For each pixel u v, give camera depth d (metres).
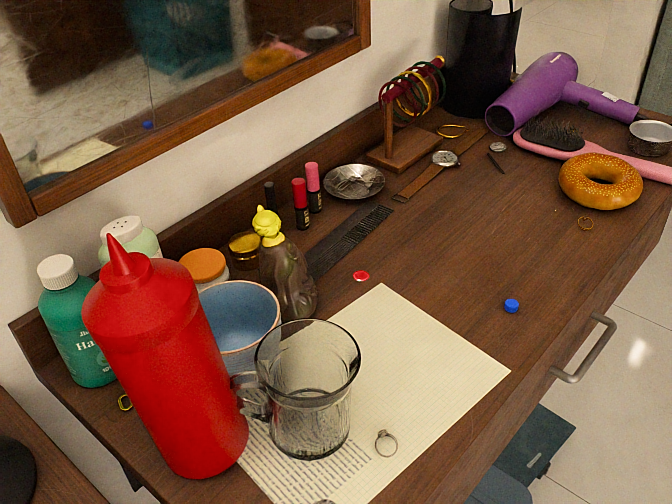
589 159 0.833
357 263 0.745
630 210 0.800
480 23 0.896
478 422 0.571
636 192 0.787
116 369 0.451
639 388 1.553
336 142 0.871
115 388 0.619
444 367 0.620
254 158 0.782
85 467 0.775
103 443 0.589
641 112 0.990
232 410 0.522
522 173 0.874
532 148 0.900
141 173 0.661
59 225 0.612
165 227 0.716
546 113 1.001
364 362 0.629
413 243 0.769
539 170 0.878
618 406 1.515
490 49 0.919
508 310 0.671
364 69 0.879
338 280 0.724
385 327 0.664
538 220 0.792
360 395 0.599
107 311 0.422
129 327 0.418
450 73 0.973
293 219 0.816
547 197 0.829
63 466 0.555
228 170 0.756
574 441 1.448
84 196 0.620
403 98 0.954
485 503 1.143
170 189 0.699
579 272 0.716
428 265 0.737
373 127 0.925
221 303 0.627
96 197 0.631
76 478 0.545
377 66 0.899
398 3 0.877
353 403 0.592
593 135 0.943
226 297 0.625
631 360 1.620
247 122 0.748
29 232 0.590
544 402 1.533
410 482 0.529
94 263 0.661
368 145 0.934
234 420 0.527
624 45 1.892
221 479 0.539
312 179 0.788
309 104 0.820
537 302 0.683
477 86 0.959
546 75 0.959
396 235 0.782
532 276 0.715
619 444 1.437
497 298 0.690
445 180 0.870
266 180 0.791
